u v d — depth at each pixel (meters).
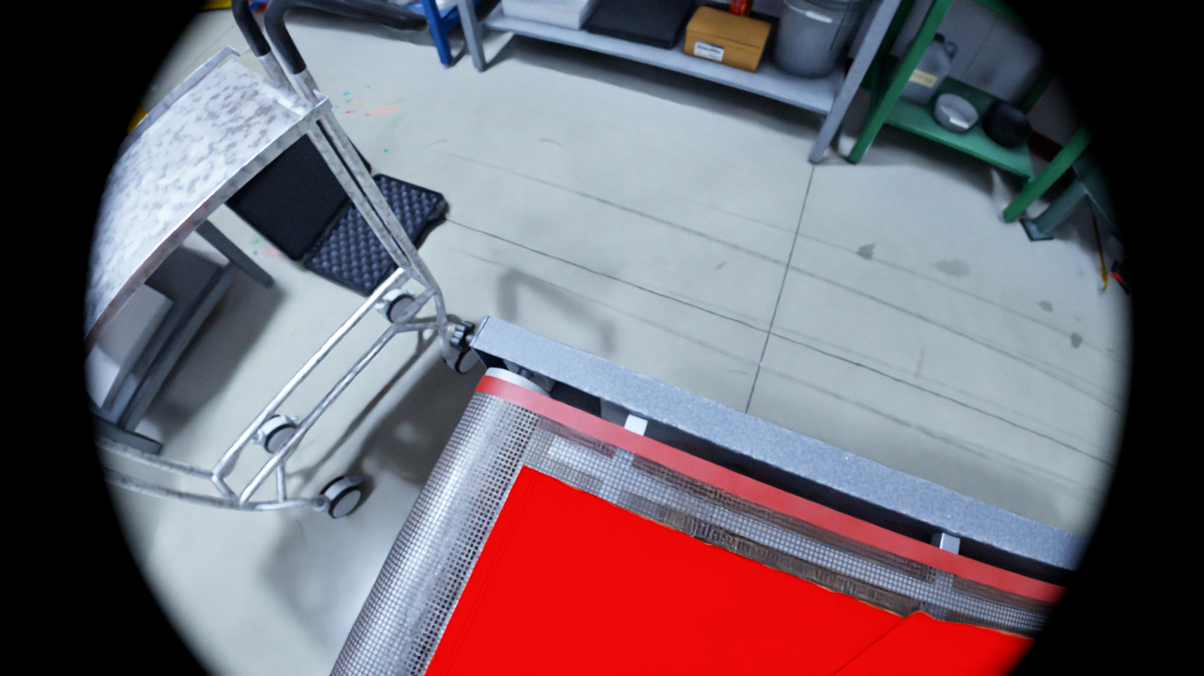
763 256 1.584
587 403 0.639
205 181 0.553
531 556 0.458
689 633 0.428
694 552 0.461
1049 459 1.278
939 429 1.327
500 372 0.550
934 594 0.444
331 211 1.571
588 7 1.811
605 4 1.830
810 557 0.464
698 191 1.704
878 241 1.617
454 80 1.979
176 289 1.298
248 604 1.109
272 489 1.245
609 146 1.799
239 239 1.619
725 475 0.496
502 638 0.425
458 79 1.981
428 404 1.359
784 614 0.435
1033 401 1.360
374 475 1.270
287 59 0.589
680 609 0.438
